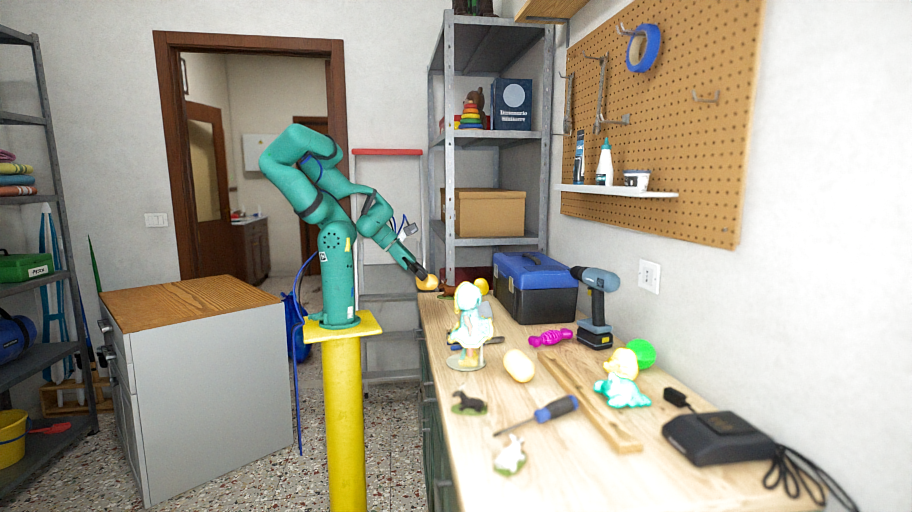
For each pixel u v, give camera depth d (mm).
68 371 2513
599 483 693
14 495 1891
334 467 1360
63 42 2309
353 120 2593
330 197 1337
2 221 2297
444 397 963
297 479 1977
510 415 890
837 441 686
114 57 2355
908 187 583
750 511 669
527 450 776
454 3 1982
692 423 780
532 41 2026
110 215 2480
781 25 764
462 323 1087
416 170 2697
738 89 832
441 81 2632
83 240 2480
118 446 2226
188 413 1872
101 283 2532
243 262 4956
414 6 2540
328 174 1365
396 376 2505
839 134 670
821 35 694
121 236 2506
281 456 2139
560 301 1429
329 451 1362
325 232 1237
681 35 990
